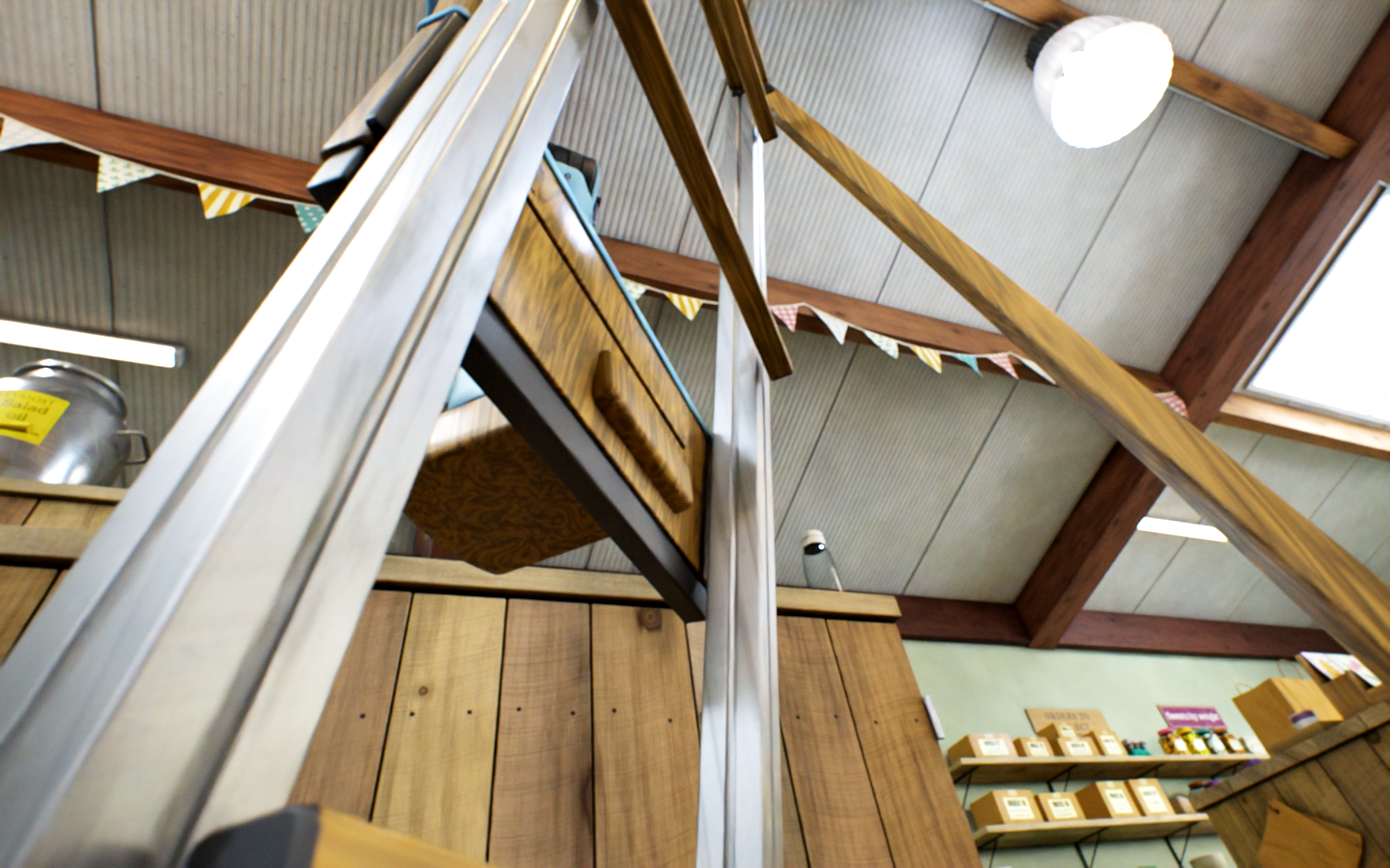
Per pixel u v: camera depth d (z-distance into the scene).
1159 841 4.076
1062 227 3.567
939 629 4.565
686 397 0.696
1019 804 3.633
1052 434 4.265
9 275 2.620
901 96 3.056
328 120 2.612
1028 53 2.840
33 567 0.691
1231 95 3.152
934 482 4.234
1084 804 3.943
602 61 2.725
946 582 4.713
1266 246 3.758
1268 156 3.642
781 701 0.864
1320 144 3.400
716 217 0.629
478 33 0.394
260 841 0.133
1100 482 4.483
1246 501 0.506
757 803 0.482
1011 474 4.352
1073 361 0.637
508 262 0.431
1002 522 4.549
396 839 0.153
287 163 2.609
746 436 0.707
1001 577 4.820
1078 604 4.705
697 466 0.691
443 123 0.307
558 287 0.488
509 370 0.413
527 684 0.768
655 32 0.518
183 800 0.148
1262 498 0.503
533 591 0.846
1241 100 3.177
